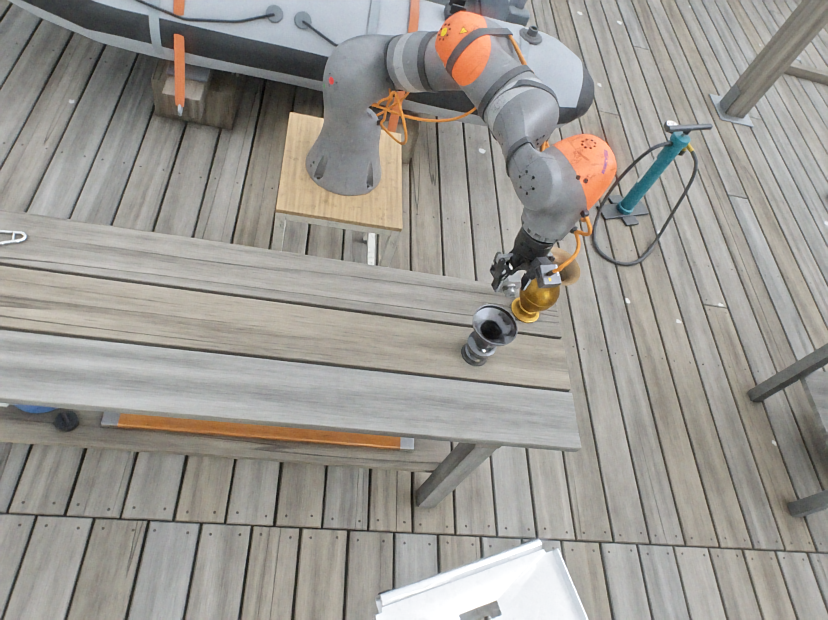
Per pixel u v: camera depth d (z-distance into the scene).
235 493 1.811
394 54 1.390
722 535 2.175
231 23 2.092
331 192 1.804
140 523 1.699
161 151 2.464
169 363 1.293
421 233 2.599
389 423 1.352
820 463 2.484
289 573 1.731
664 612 1.962
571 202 1.042
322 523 1.858
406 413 1.377
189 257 1.452
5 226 1.367
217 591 1.658
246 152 2.587
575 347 2.477
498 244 2.686
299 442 1.749
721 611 2.017
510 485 2.064
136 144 2.449
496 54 1.159
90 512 1.682
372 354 1.439
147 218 2.267
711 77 4.116
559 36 3.867
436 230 2.632
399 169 1.938
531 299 1.527
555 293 1.518
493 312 1.433
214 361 1.322
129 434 1.636
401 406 1.383
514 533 1.974
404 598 0.931
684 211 3.191
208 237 2.294
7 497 1.647
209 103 2.515
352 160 1.733
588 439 2.249
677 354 2.607
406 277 1.596
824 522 2.327
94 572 1.606
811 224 3.446
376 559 1.814
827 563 2.229
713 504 2.237
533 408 1.476
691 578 2.053
